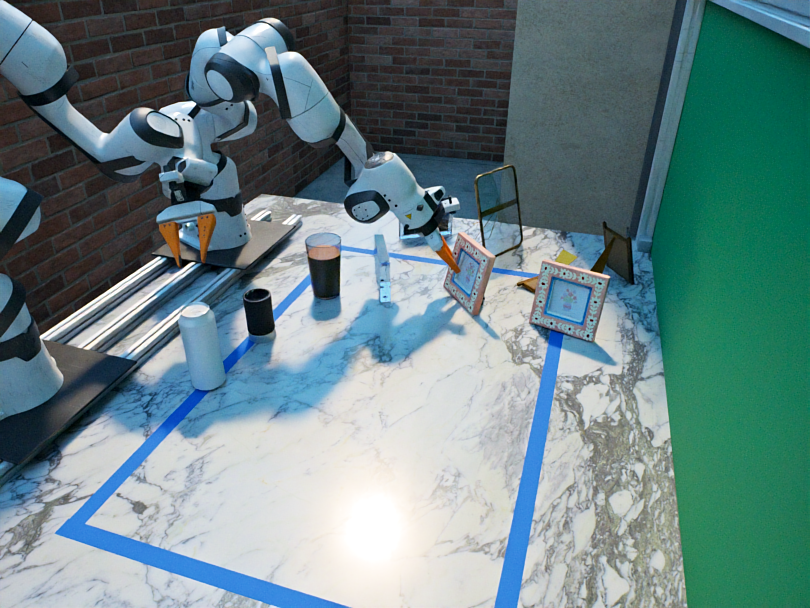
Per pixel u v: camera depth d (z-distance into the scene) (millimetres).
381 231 1812
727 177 932
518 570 815
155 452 1011
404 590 790
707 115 1170
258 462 992
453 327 1348
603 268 1513
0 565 819
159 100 2786
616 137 2233
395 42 4811
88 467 980
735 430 697
